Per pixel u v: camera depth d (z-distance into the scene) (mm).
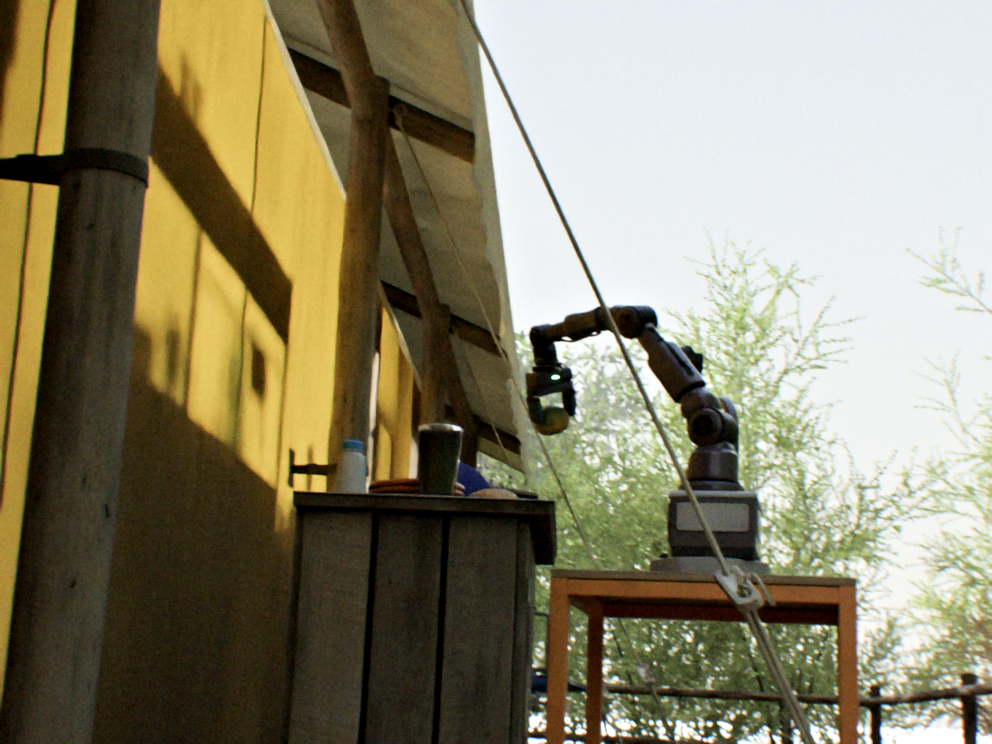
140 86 2201
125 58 2192
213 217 3588
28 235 2412
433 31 4331
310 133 4801
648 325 3403
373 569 3716
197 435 3499
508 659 2870
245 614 4100
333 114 5475
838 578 2909
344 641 2891
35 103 2426
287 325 4522
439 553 2916
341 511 2941
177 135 3257
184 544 3418
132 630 3055
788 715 13042
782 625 13202
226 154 3696
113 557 2911
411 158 5527
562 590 2999
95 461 2079
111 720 2949
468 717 2852
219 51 3599
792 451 13164
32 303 2439
